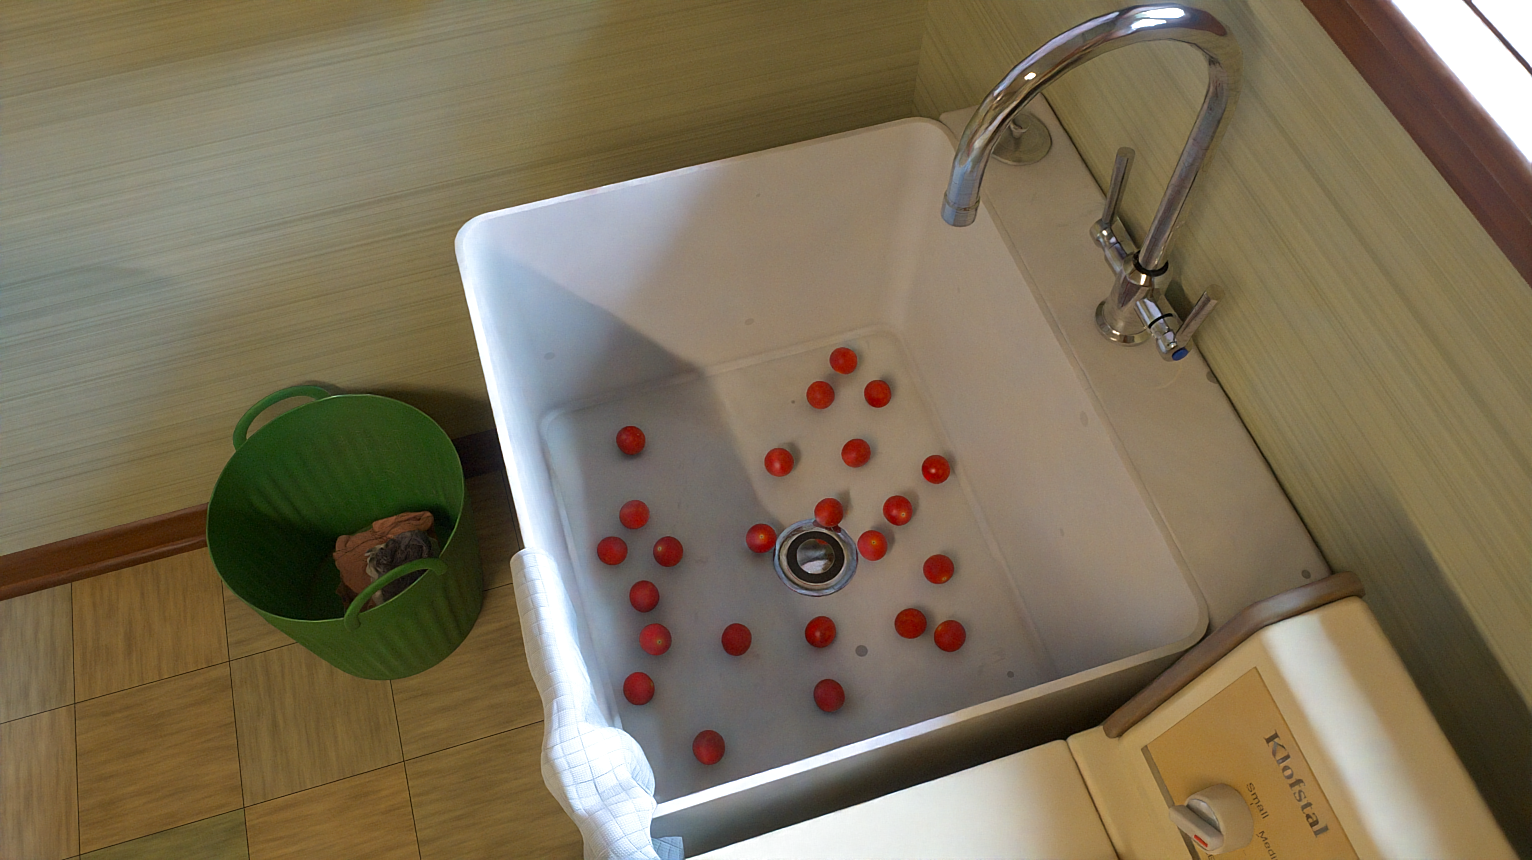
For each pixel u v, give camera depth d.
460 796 1.697
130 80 1.196
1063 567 1.135
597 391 1.367
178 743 1.731
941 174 1.201
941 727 0.868
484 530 1.912
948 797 0.796
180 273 1.432
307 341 1.603
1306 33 0.810
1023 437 1.156
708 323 1.330
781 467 1.302
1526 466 0.720
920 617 1.212
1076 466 1.062
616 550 1.245
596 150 1.476
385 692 1.774
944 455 1.342
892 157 1.208
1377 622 0.672
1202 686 0.723
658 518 1.299
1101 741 0.816
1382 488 0.857
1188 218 1.013
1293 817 0.663
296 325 1.571
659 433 1.354
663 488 1.318
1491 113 0.623
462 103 1.352
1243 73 0.805
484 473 1.963
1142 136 1.050
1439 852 0.607
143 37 1.161
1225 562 0.936
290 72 1.248
